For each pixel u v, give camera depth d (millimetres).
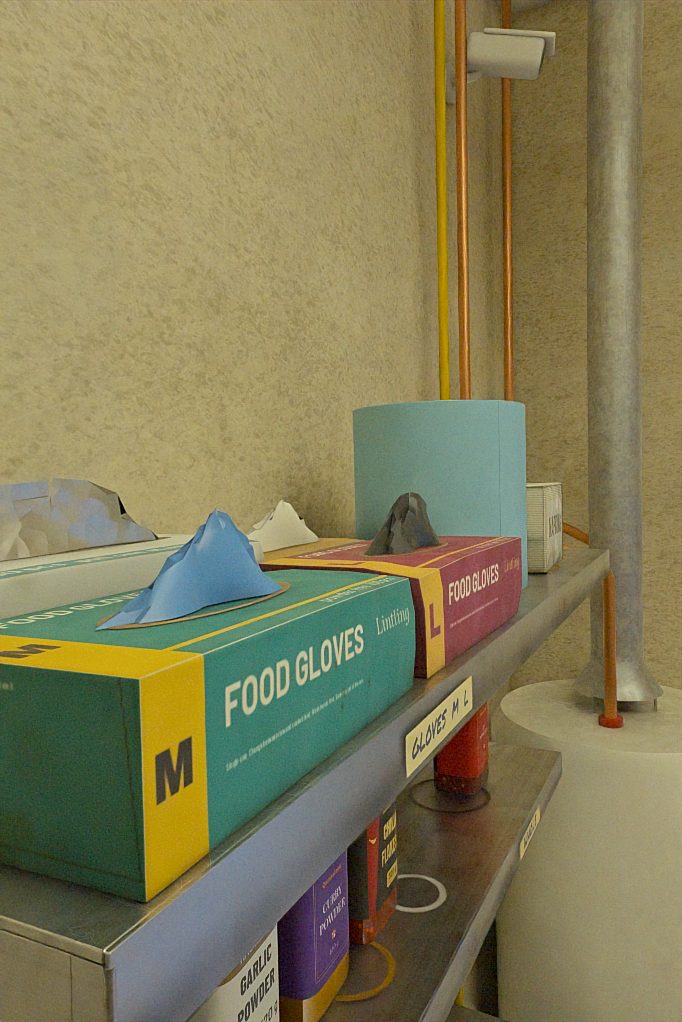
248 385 833
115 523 488
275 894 276
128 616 303
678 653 1734
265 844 270
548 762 1188
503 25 1697
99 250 632
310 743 316
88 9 625
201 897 236
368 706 372
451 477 738
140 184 678
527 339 1852
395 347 1224
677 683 1738
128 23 667
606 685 1392
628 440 1427
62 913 220
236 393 812
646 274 1724
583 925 1309
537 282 1834
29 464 566
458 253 1411
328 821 314
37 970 213
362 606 367
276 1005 582
